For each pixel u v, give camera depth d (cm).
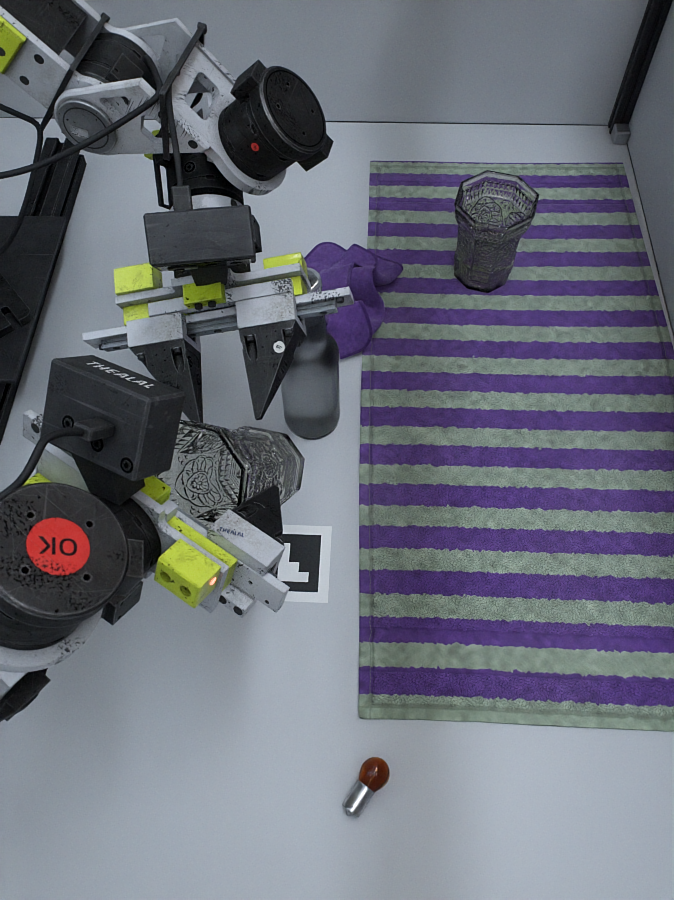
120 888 56.5
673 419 76.6
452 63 94.5
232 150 53.9
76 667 65.0
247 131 52.4
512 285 86.1
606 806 58.9
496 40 91.9
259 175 55.4
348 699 63.3
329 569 69.2
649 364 80.2
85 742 61.9
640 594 67.3
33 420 47.5
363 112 100.7
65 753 61.5
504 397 78.3
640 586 67.7
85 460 41.4
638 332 82.4
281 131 51.2
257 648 65.6
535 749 61.1
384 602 67.2
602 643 65.1
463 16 89.6
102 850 57.8
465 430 76.3
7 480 74.5
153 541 44.5
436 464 74.3
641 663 64.2
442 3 88.4
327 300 55.7
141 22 91.7
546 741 61.4
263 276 55.4
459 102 99.0
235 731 62.2
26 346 77.5
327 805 59.2
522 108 99.4
